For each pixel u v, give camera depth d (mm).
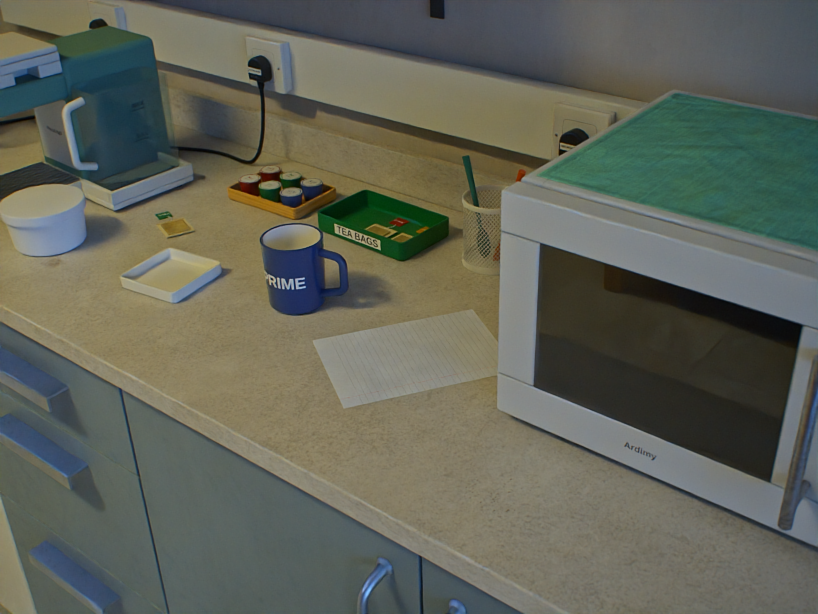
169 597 1401
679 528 911
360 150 1592
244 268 1372
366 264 1372
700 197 889
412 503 949
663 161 963
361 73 1517
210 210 1540
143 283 1305
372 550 1014
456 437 1035
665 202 882
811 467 834
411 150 1562
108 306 1291
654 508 935
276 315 1260
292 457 1014
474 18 1382
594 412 965
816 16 1093
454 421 1059
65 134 1559
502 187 1351
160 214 1530
